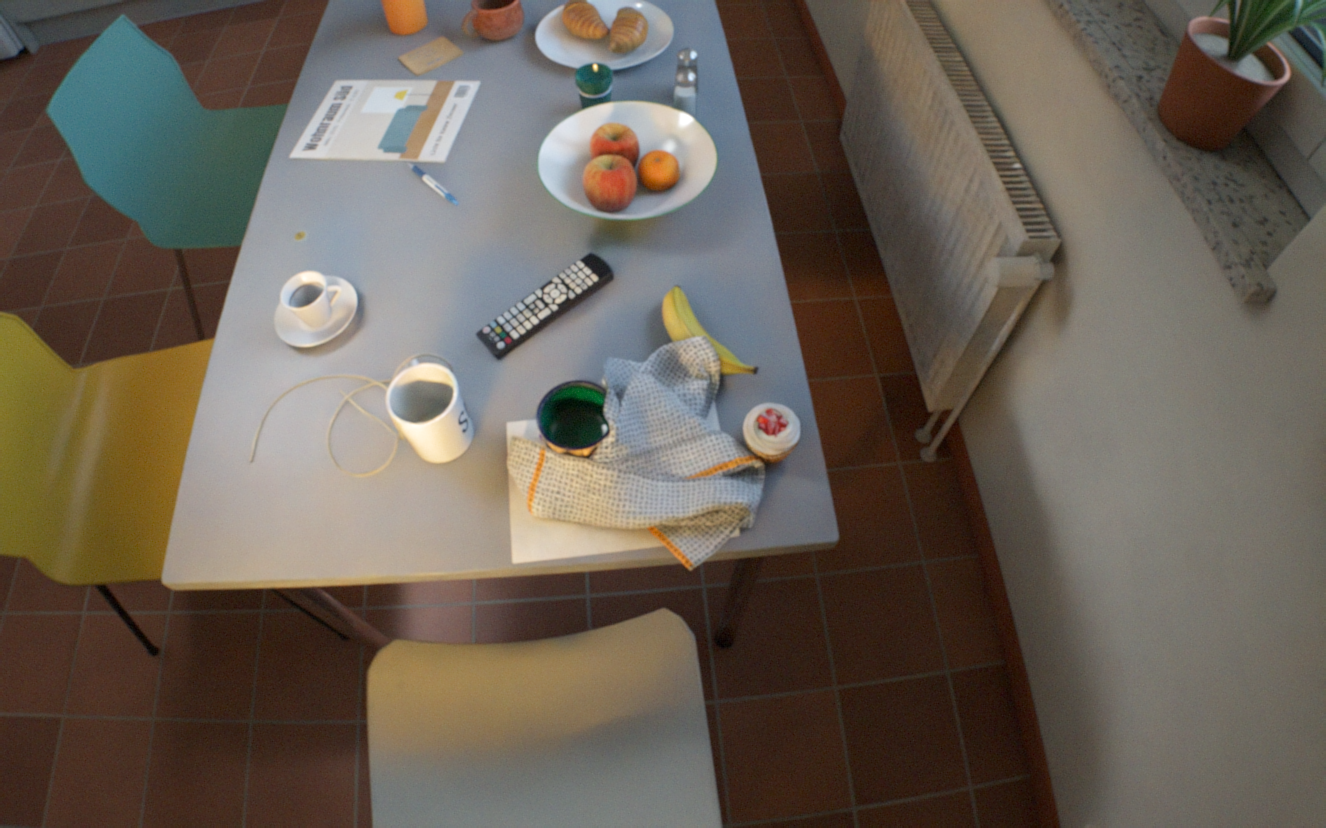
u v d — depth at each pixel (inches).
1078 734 46.73
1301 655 27.66
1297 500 28.05
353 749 54.25
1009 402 56.12
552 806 37.24
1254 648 30.62
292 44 102.19
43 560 41.75
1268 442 29.74
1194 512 35.24
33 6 99.71
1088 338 44.59
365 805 52.10
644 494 32.59
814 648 58.64
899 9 59.12
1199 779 34.05
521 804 37.24
